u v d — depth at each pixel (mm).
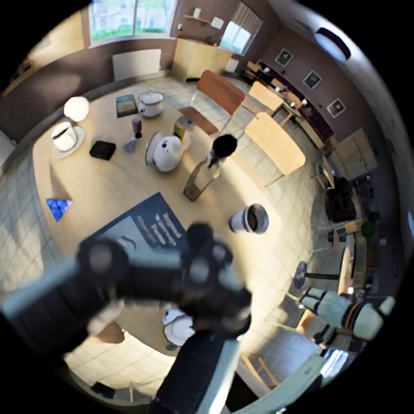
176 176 389
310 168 2321
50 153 268
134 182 346
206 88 752
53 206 211
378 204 1702
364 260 1944
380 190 1489
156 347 210
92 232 271
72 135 273
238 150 1575
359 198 2336
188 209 369
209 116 1651
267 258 1228
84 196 288
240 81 2918
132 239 299
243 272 357
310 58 1289
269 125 617
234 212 410
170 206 357
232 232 387
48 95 544
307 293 195
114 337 340
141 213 325
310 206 1819
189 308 59
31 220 595
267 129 643
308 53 1185
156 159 303
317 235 1687
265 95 1013
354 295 1495
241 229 320
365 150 1647
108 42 552
